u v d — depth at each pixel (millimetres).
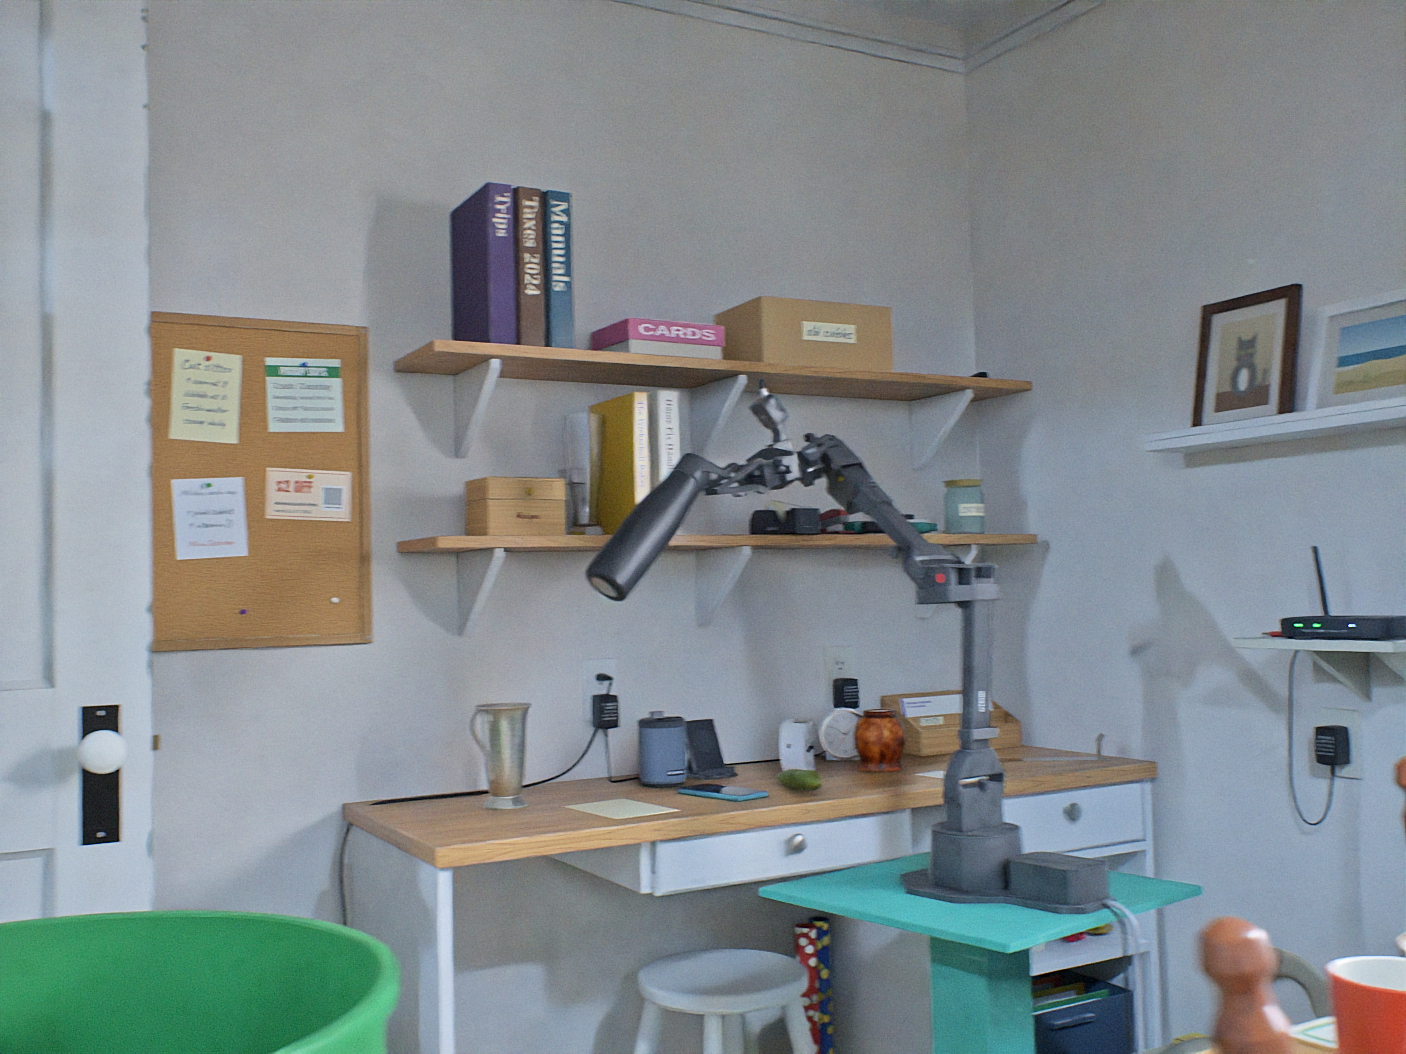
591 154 2602
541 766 2482
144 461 1759
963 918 1702
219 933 1384
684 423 2669
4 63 1721
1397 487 2161
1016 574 2925
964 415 3019
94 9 1762
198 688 2200
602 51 2626
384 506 2367
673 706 2622
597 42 2622
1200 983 2498
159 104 2222
